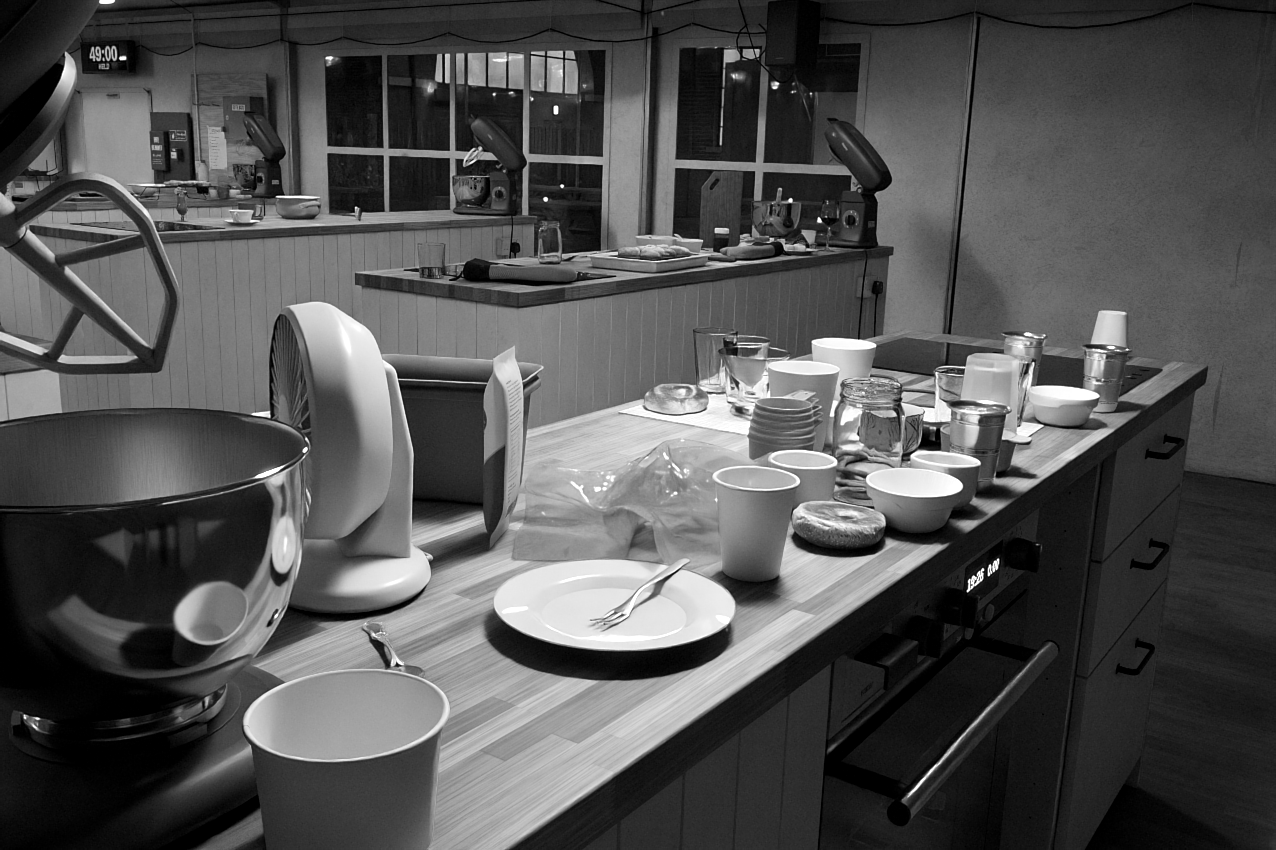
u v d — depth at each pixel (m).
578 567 1.049
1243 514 4.511
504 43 6.993
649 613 0.980
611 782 0.734
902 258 5.780
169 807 0.637
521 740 0.775
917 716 1.246
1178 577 3.802
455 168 7.397
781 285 4.305
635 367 3.616
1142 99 4.980
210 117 8.544
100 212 6.421
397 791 0.613
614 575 1.040
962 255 5.542
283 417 0.982
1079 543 1.870
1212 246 4.917
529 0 6.724
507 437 1.111
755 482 1.112
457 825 0.676
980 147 5.406
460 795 0.707
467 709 0.815
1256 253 4.834
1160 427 2.089
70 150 9.867
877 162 4.801
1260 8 4.676
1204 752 2.675
